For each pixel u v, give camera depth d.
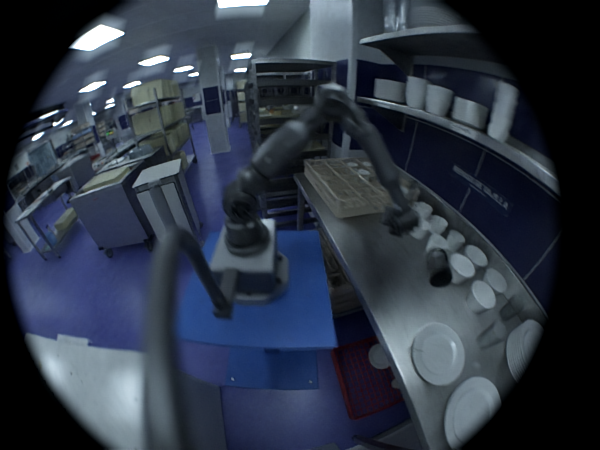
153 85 2.041
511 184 0.413
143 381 0.074
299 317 0.548
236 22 1.901
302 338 0.497
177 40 2.120
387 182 0.345
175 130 2.848
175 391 0.077
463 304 0.475
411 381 0.341
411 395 0.314
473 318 0.427
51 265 1.709
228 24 1.934
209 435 0.580
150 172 1.539
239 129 6.885
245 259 0.499
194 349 1.197
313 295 0.604
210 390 0.820
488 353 0.323
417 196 0.872
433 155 0.801
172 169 1.524
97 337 1.126
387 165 0.335
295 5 1.440
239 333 0.511
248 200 0.423
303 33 1.878
